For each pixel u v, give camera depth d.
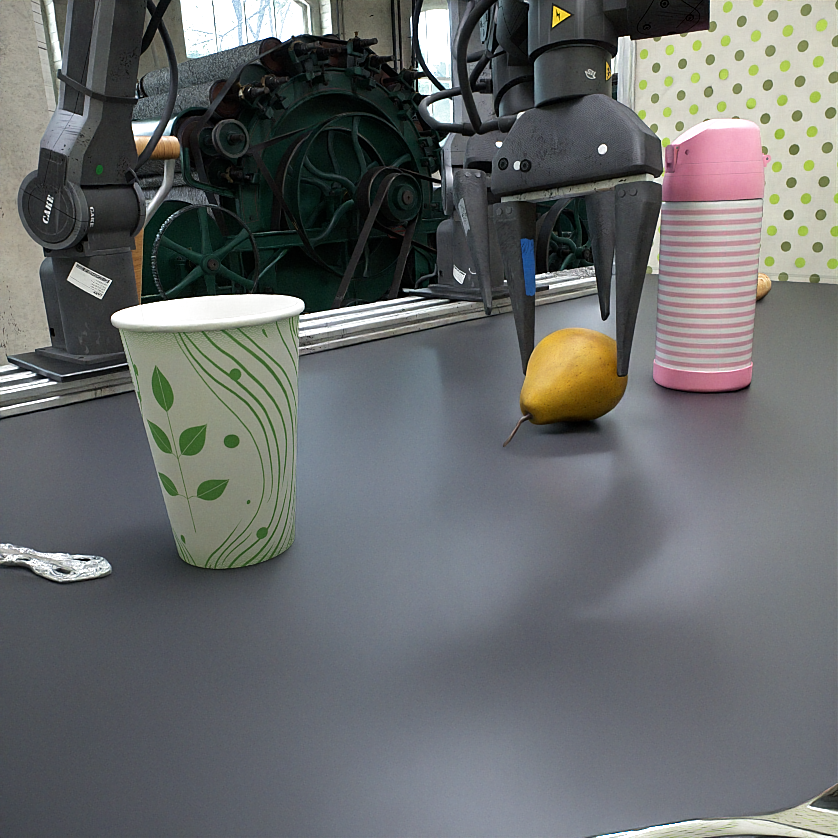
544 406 0.502
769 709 0.242
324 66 4.825
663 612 0.298
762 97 1.122
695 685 0.255
